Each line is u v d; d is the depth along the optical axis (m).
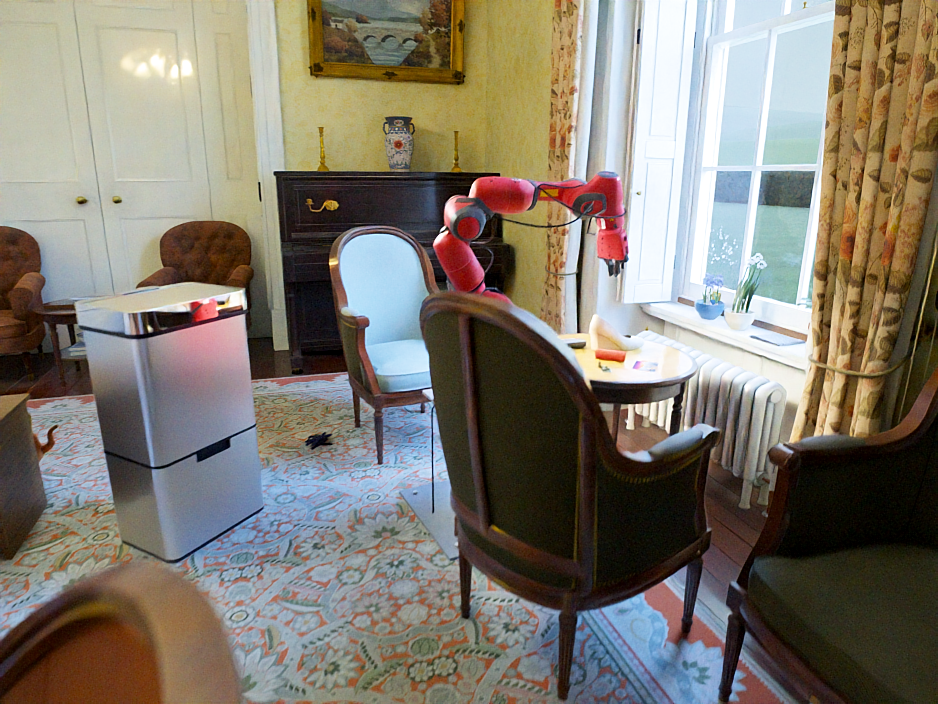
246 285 3.928
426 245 3.874
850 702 1.039
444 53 4.189
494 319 1.156
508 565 1.406
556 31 2.939
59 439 2.841
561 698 1.432
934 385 1.350
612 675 1.510
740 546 2.060
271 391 3.516
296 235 3.821
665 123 2.829
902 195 1.391
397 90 4.197
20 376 3.754
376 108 4.185
